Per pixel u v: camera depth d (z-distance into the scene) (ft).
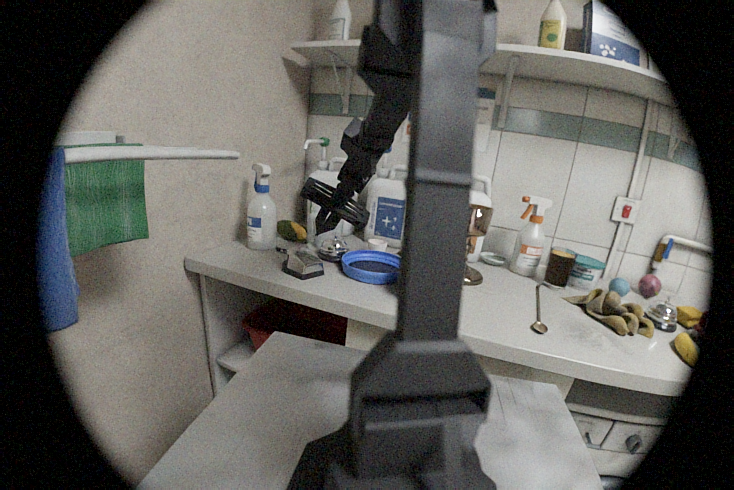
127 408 2.138
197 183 2.486
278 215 3.729
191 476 0.825
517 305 2.285
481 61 0.683
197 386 2.912
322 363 1.456
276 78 3.120
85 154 0.718
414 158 0.619
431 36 0.588
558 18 2.284
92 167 1.164
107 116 1.642
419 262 0.627
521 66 2.653
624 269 3.098
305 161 4.045
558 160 3.062
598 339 1.878
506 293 2.494
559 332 1.932
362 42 0.797
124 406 2.109
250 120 2.916
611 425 1.928
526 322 2.030
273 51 2.962
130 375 2.150
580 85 2.790
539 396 1.367
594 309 2.207
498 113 3.138
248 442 0.989
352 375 0.674
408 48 0.645
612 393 2.115
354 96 3.594
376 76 0.881
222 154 1.225
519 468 0.988
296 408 1.171
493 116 3.163
